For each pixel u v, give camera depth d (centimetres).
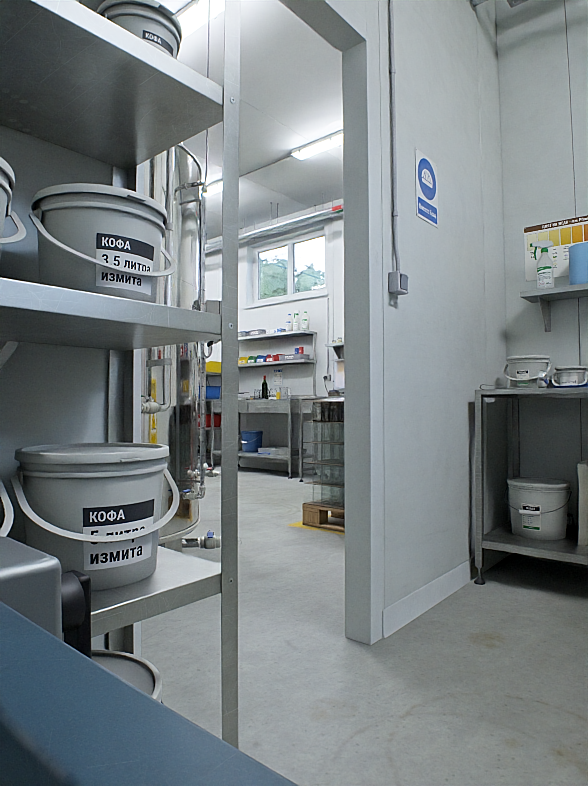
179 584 75.2
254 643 176.5
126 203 74.8
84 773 16.2
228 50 83.7
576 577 241.0
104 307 66.7
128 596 70.2
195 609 206.3
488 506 260.9
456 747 120.3
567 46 266.6
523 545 224.8
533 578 240.9
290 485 532.4
